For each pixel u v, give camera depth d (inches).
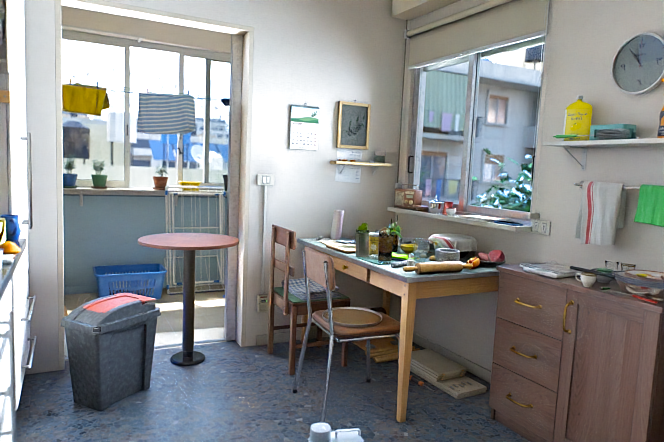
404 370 98.22
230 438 90.84
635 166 89.37
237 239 126.32
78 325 96.19
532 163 106.67
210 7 123.13
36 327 113.49
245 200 132.64
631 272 82.14
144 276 175.91
